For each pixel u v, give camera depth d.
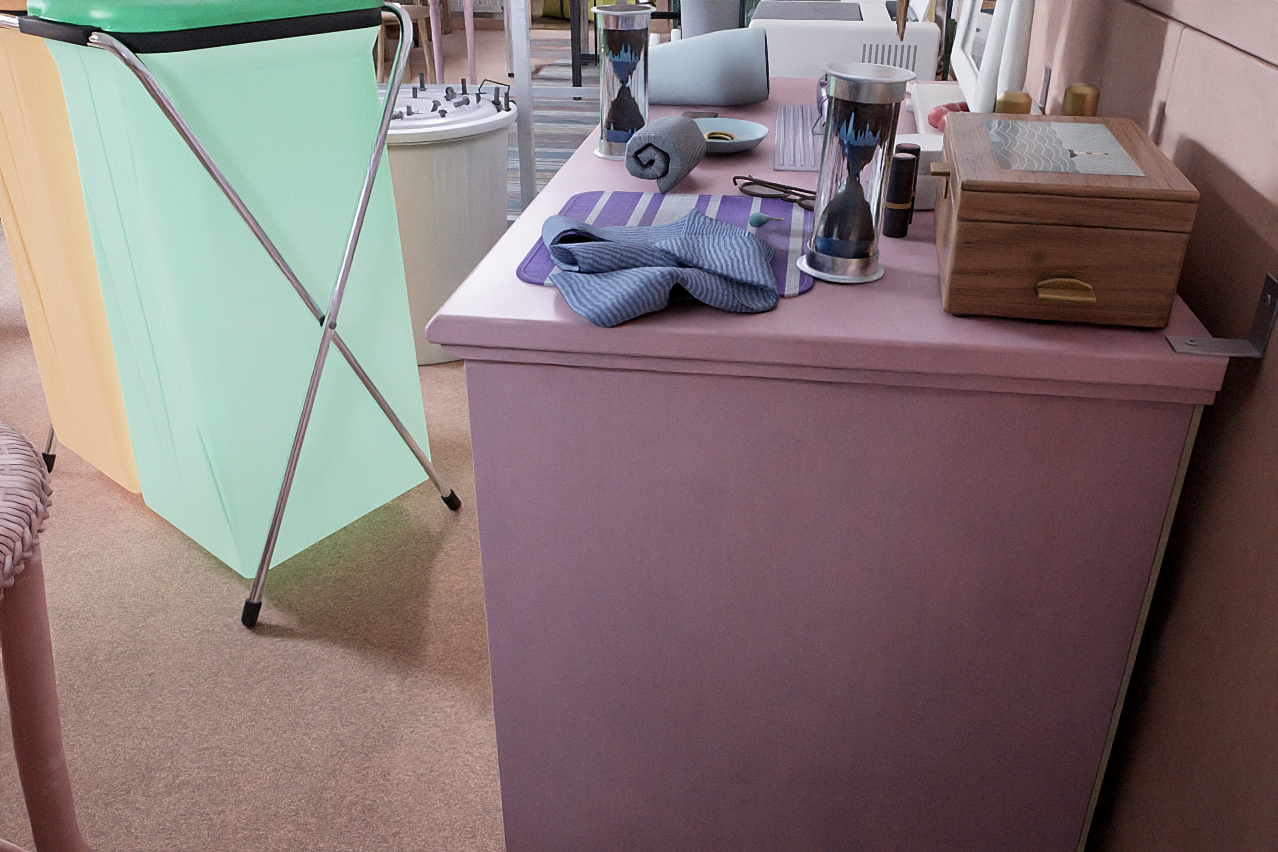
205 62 1.389
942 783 0.881
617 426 0.774
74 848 0.925
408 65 5.078
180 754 1.439
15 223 1.802
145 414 1.711
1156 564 0.760
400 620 1.692
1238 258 0.718
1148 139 0.777
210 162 1.416
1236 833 0.660
